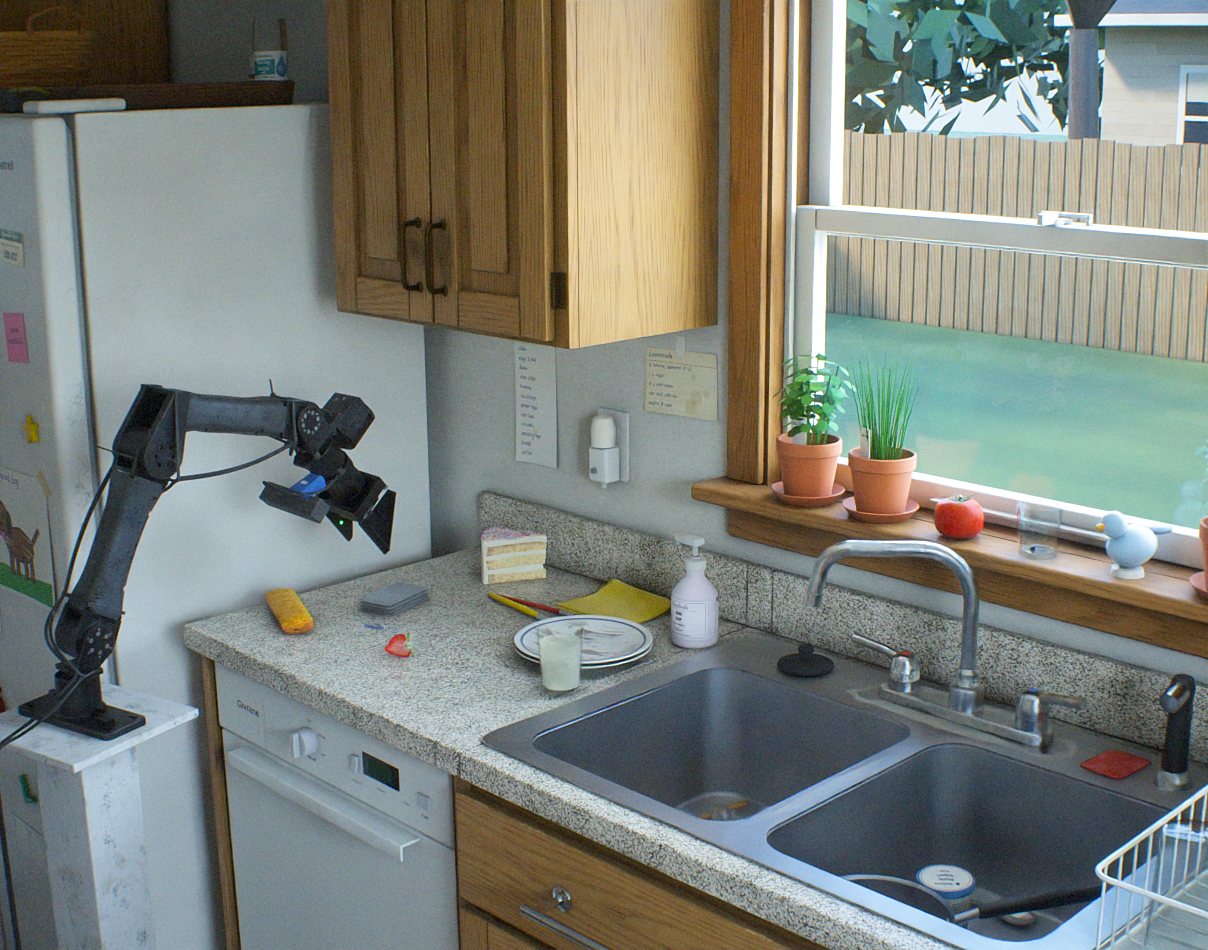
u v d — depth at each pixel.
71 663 2.088
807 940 1.675
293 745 2.307
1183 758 1.866
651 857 1.784
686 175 2.320
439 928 2.186
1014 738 2.015
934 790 2.026
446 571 2.750
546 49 2.123
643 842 1.789
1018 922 1.946
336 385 2.741
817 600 2.056
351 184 2.476
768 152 2.295
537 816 1.968
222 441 2.597
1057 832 1.937
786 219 2.333
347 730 2.255
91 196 2.358
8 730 2.106
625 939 1.858
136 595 2.529
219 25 3.263
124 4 3.315
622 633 2.387
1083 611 2.040
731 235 2.352
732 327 2.383
